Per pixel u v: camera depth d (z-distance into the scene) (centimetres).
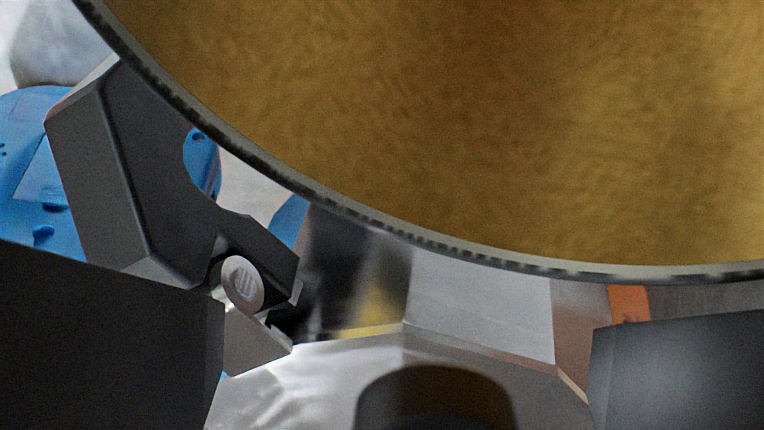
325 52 11.5
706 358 11.4
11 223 29.0
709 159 11.9
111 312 11.0
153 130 18.0
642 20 12.2
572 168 12.0
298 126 11.4
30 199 29.7
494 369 18.6
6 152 30.9
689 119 12.0
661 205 11.9
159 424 12.7
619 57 12.2
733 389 10.8
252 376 19.6
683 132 12.0
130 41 10.4
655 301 37.3
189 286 17.4
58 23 31.6
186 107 10.8
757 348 10.3
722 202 11.8
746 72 11.9
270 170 11.3
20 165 30.6
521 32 12.2
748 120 11.8
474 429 5.5
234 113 11.1
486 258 11.9
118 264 17.3
